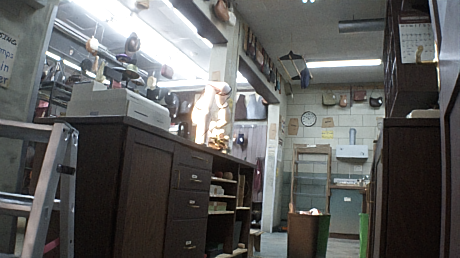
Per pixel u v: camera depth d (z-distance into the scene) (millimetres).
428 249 948
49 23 1622
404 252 974
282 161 6381
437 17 862
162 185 1797
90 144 1556
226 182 2923
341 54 5147
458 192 651
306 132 6458
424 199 985
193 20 3391
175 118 7425
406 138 1045
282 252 3657
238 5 4057
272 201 5823
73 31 4952
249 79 5031
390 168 1046
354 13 3942
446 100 744
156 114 1809
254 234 3316
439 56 835
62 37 5041
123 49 5592
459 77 560
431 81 1745
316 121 6426
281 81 6299
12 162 1443
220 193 2680
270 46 5135
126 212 1516
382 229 1019
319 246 2592
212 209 2582
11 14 1412
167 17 4489
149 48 5463
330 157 6134
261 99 6464
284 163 6496
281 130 6278
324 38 4689
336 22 4211
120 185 1472
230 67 3945
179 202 1984
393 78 2100
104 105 1639
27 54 1511
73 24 4795
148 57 5878
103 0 3969
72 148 1039
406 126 1048
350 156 5762
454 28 548
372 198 2285
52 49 5057
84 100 1703
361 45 4761
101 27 4876
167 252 1815
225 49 3845
